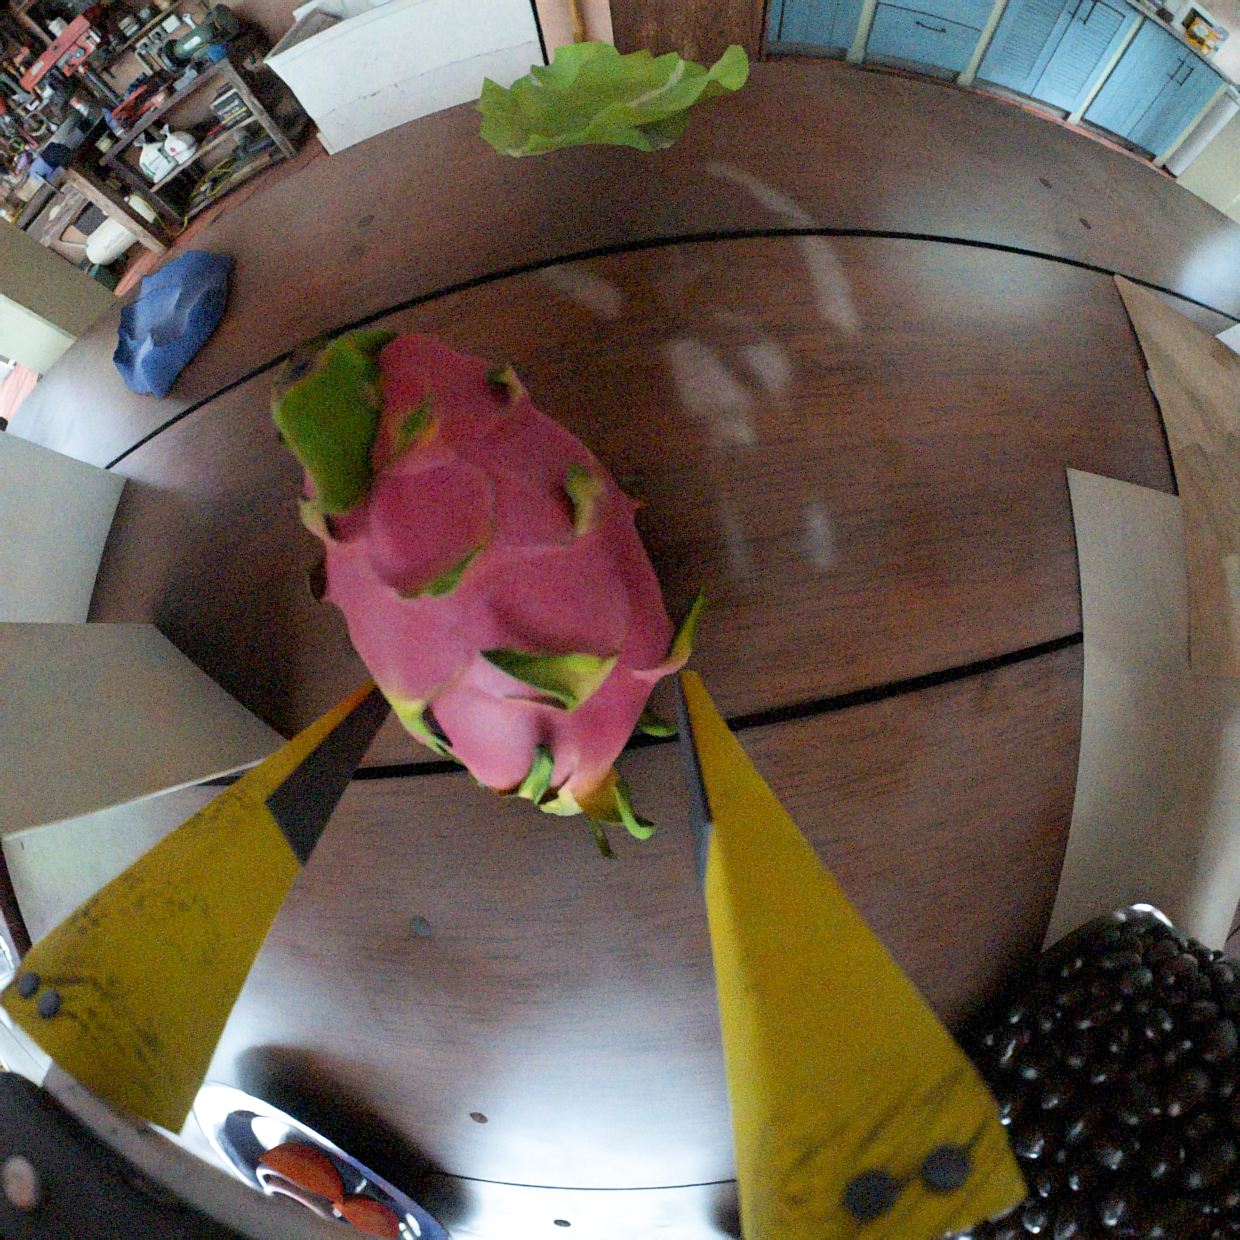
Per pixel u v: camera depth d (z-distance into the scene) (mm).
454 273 174
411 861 156
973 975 135
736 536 156
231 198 1215
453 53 564
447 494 72
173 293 169
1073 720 140
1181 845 126
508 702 88
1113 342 148
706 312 163
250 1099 133
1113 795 134
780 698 151
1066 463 148
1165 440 142
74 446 197
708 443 159
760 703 152
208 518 176
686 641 122
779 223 164
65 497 148
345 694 163
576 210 172
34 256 332
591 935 149
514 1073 146
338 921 156
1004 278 155
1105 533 143
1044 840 137
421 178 183
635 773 153
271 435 175
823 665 151
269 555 170
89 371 204
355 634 87
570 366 165
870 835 145
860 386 157
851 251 161
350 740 96
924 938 139
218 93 808
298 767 77
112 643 138
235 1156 134
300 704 164
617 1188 138
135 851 168
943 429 153
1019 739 142
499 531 76
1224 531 132
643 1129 140
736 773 75
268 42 732
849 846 145
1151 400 144
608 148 175
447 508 73
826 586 153
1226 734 127
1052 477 148
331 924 157
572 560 85
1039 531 147
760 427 158
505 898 152
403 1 392
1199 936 116
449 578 68
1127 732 136
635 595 98
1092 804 135
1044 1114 71
